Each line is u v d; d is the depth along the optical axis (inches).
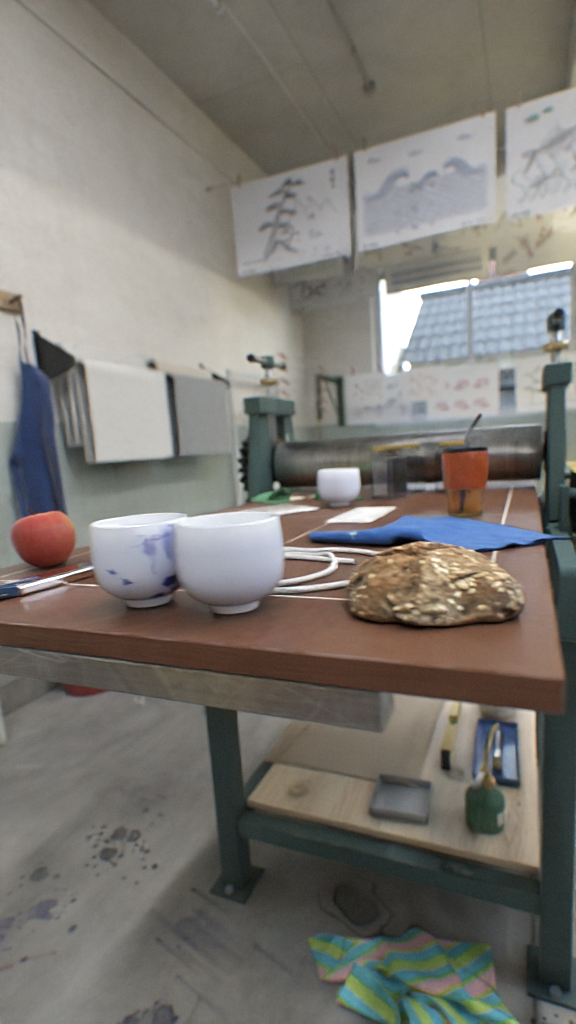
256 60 116.11
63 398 91.56
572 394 156.73
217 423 125.32
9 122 83.54
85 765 68.44
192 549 14.42
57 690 91.43
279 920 44.14
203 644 13.35
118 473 106.44
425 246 146.03
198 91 124.87
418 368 166.76
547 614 13.60
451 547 15.01
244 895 46.45
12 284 84.26
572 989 36.83
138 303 111.47
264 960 40.80
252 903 45.97
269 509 37.99
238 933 43.22
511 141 108.07
